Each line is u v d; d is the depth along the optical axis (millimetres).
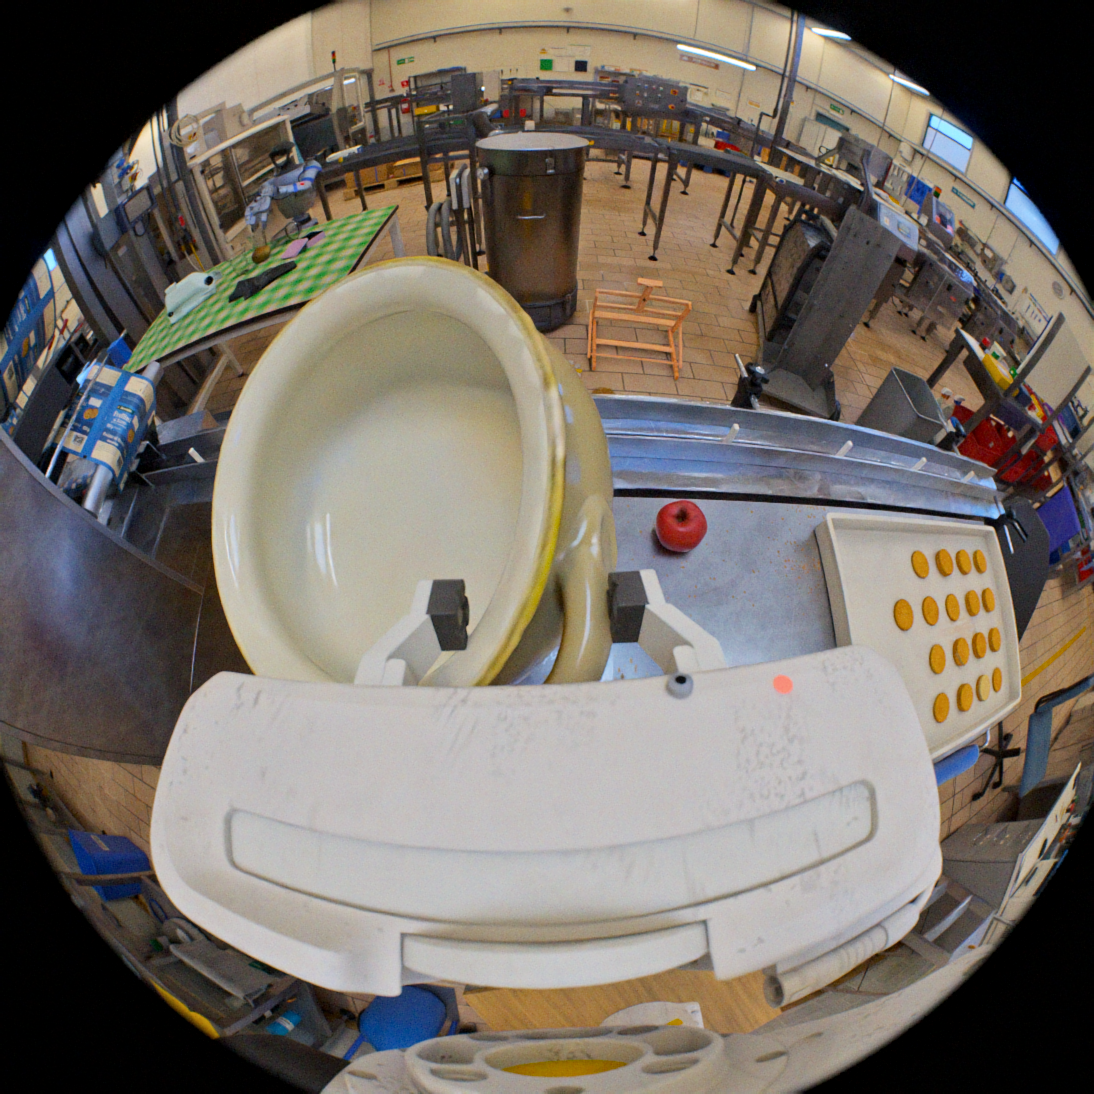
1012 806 909
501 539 212
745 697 85
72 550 303
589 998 335
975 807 1004
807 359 1677
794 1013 607
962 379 2329
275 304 937
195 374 1846
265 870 52
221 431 577
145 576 501
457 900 55
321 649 209
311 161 995
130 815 899
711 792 69
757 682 88
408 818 66
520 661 155
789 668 90
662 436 627
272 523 216
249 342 2044
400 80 3286
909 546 563
